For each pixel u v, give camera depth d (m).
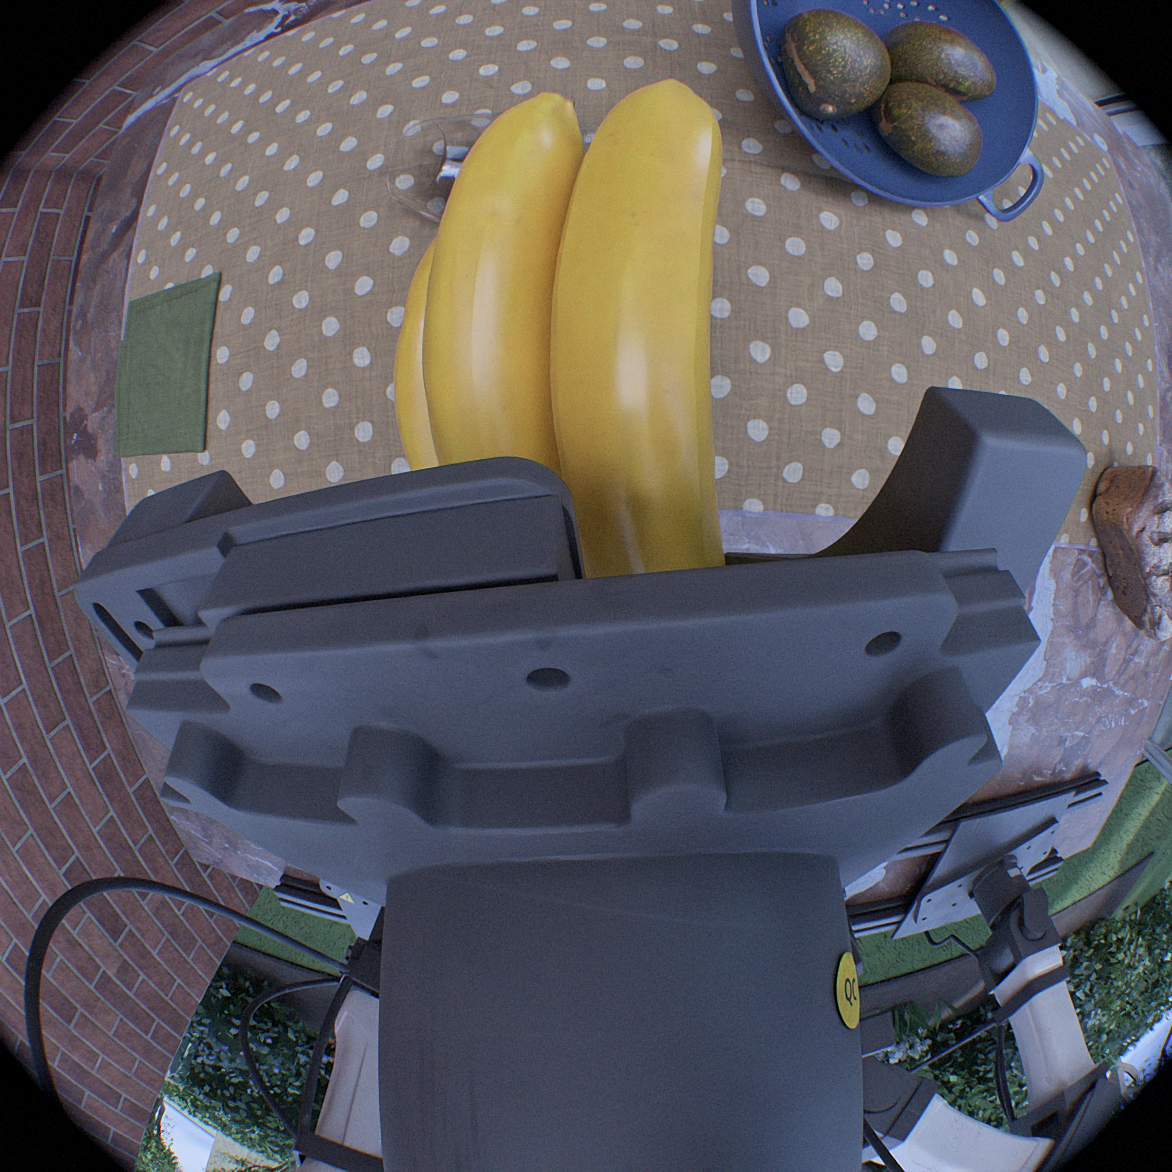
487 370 0.110
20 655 0.484
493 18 0.192
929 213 0.239
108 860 0.623
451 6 0.182
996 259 0.242
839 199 0.245
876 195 0.240
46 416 0.503
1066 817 0.433
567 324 0.094
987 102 0.141
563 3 0.186
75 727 0.617
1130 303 0.220
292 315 0.287
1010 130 0.144
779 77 0.190
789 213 0.254
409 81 0.217
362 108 0.225
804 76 0.168
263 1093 0.149
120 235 0.241
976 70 0.104
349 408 0.311
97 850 0.599
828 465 0.313
